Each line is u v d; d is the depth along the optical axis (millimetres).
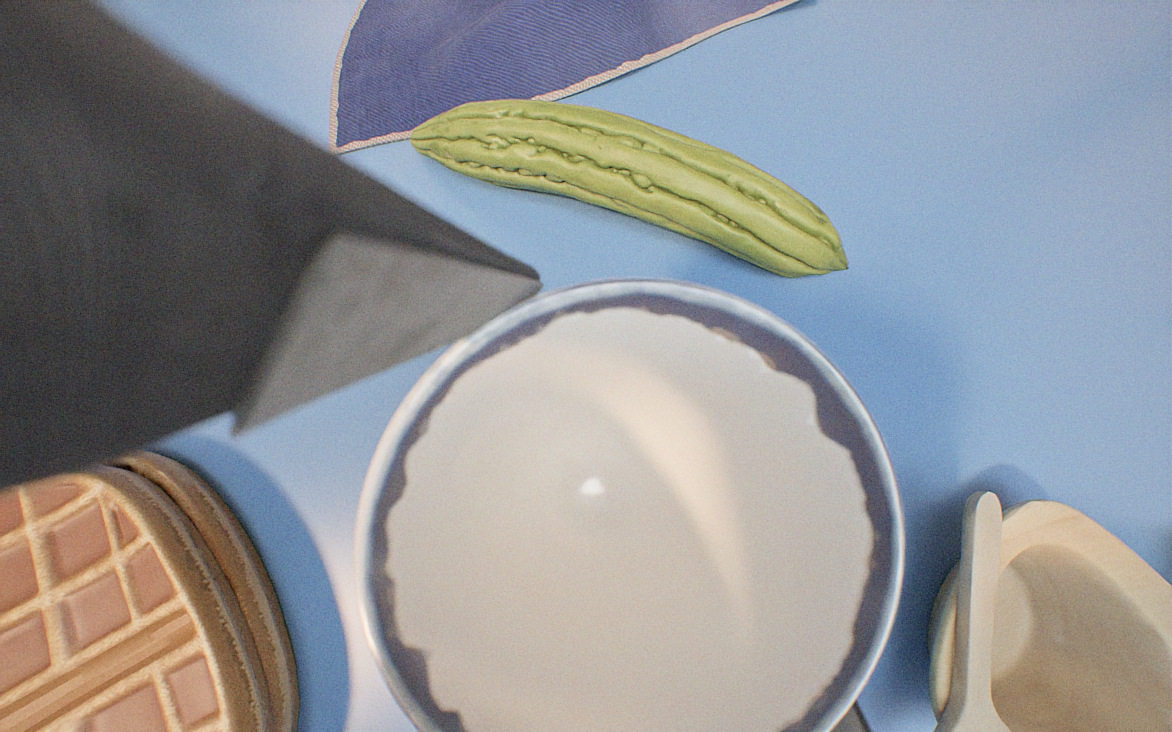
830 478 60
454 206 158
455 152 137
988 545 99
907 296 155
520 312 53
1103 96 189
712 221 129
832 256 130
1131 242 168
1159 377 152
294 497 135
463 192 159
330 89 171
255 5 189
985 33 199
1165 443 146
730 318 56
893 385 148
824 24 191
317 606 128
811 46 185
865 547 53
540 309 54
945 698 97
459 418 63
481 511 90
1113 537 107
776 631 63
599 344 70
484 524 91
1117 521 138
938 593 129
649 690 68
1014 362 152
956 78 189
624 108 169
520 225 156
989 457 143
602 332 65
